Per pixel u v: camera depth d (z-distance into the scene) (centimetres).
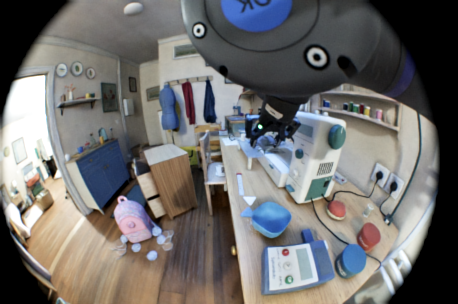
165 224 114.9
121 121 205.4
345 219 24.6
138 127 274.4
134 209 86.1
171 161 101.5
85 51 62.2
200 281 63.1
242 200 42.3
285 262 17.0
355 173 38.2
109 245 76.9
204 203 145.4
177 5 65.3
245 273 19.6
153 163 93.0
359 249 11.5
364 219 20.4
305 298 10.2
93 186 102.6
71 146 88.6
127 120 226.3
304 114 29.5
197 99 206.7
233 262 77.7
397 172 12.6
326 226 25.1
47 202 76.7
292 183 39.0
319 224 27.0
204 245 94.0
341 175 48.6
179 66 177.3
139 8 45.7
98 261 55.4
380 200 20.5
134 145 258.4
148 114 295.4
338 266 12.5
